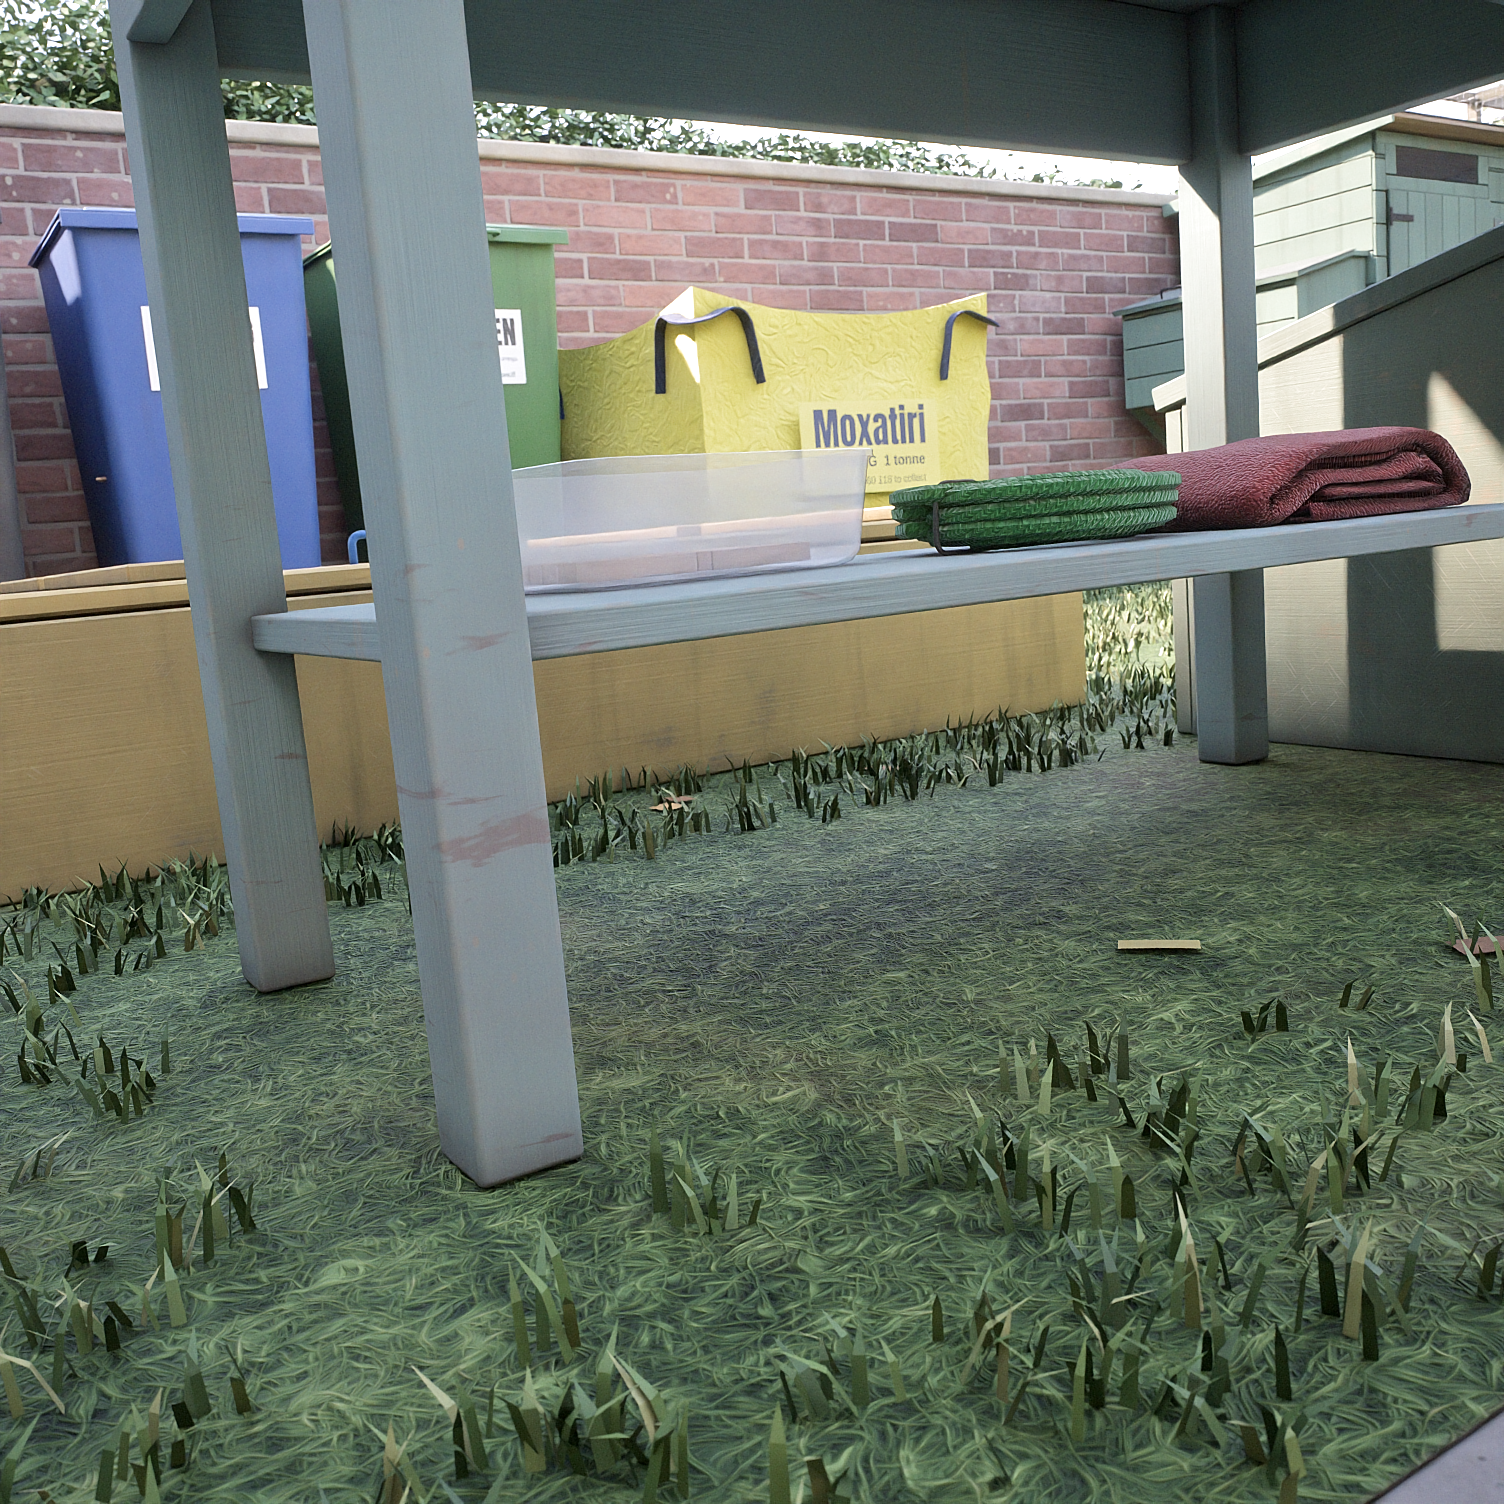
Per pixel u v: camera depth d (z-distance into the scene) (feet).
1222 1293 1.331
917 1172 1.631
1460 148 16.199
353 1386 1.296
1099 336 17.381
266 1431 1.238
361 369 1.576
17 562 9.554
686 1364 1.289
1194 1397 1.122
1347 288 15.528
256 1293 1.478
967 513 2.537
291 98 15.632
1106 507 2.514
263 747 2.472
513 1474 1.154
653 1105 1.887
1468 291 3.487
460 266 1.550
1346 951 2.273
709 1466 1.144
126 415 9.788
